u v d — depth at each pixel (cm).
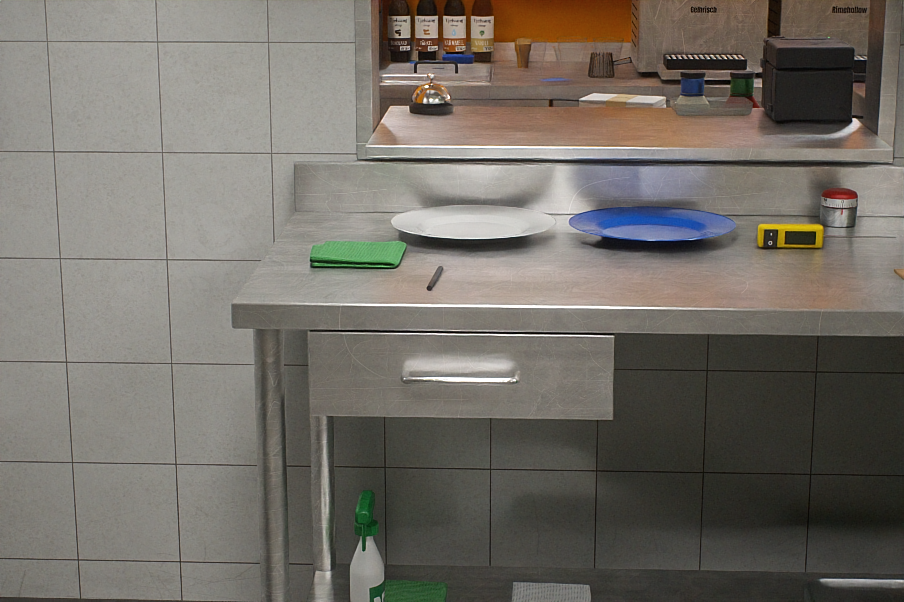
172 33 303.8
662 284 253.0
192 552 328.5
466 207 299.8
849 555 322.0
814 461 317.7
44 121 308.9
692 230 288.5
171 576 329.9
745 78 342.2
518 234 279.7
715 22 498.4
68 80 306.8
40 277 316.2
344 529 325.7
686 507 321.2
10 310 318.1
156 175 310.4
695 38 499.8
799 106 313.8
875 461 317.1
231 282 314.7
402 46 537.5
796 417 315.8
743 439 317.3
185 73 305.4
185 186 310.6
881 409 314.6
